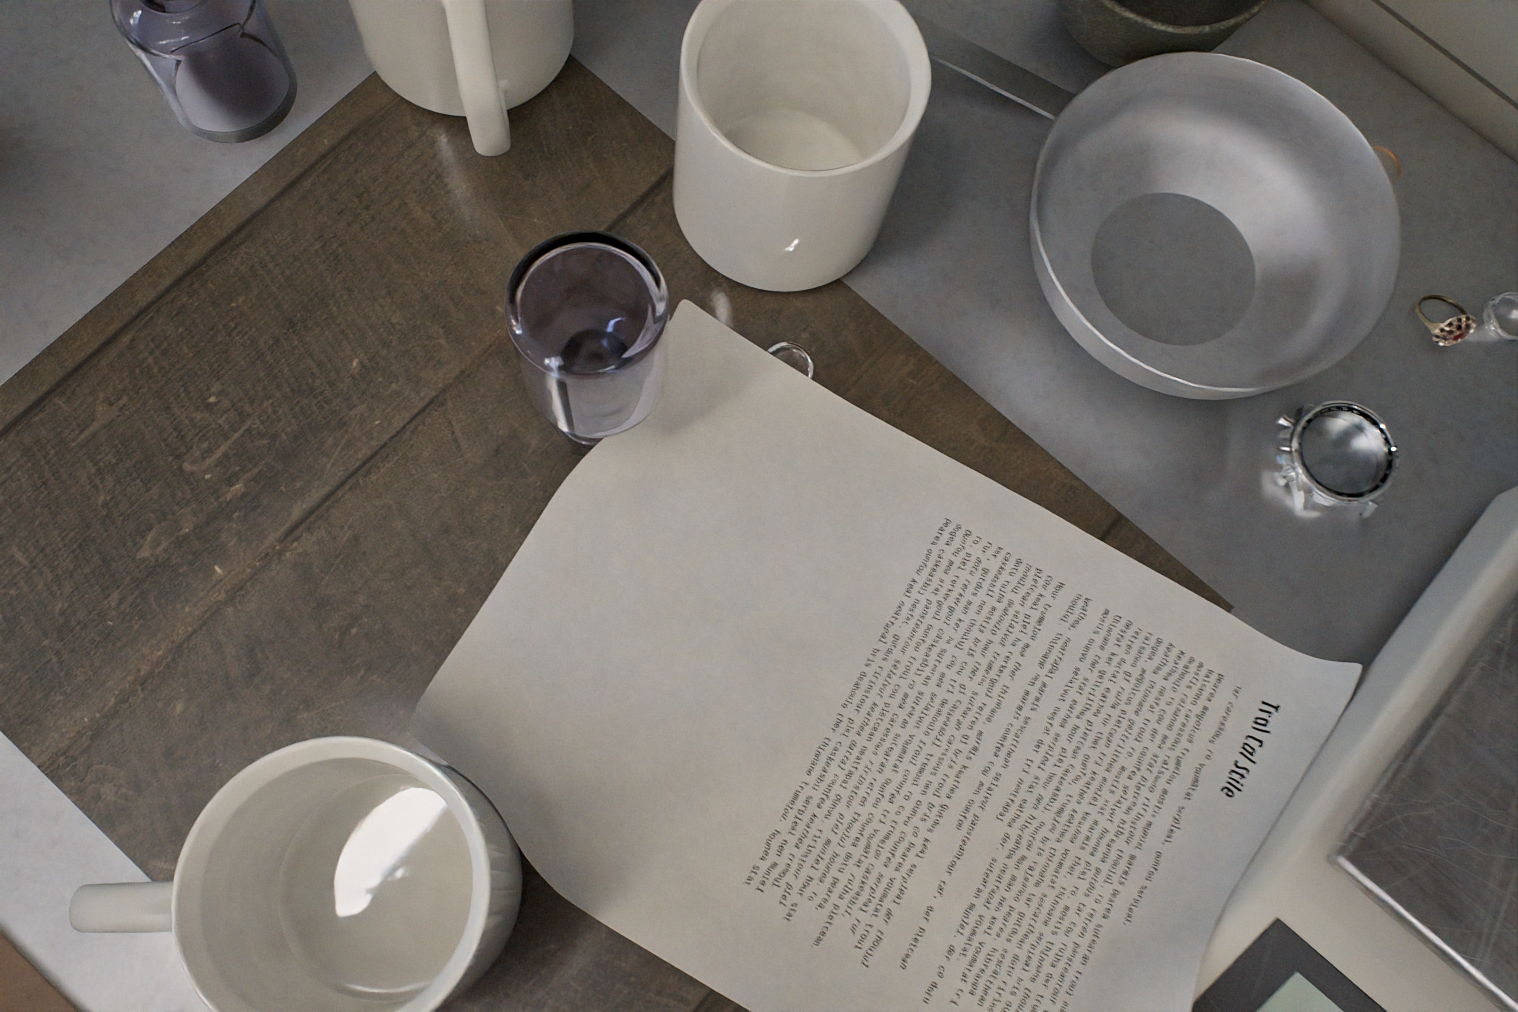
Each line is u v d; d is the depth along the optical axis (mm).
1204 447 516
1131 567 498
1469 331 527
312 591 471
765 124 530
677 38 547
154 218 507
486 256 512
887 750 471
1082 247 528
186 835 446
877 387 510
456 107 514
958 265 529
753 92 515
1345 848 407
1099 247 531
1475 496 520
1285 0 576
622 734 466
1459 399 531
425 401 494
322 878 438
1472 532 497
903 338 516
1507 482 522
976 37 559
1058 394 517
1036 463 507
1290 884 418
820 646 480
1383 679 460
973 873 462
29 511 471
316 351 496
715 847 458
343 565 475
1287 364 508
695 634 478
